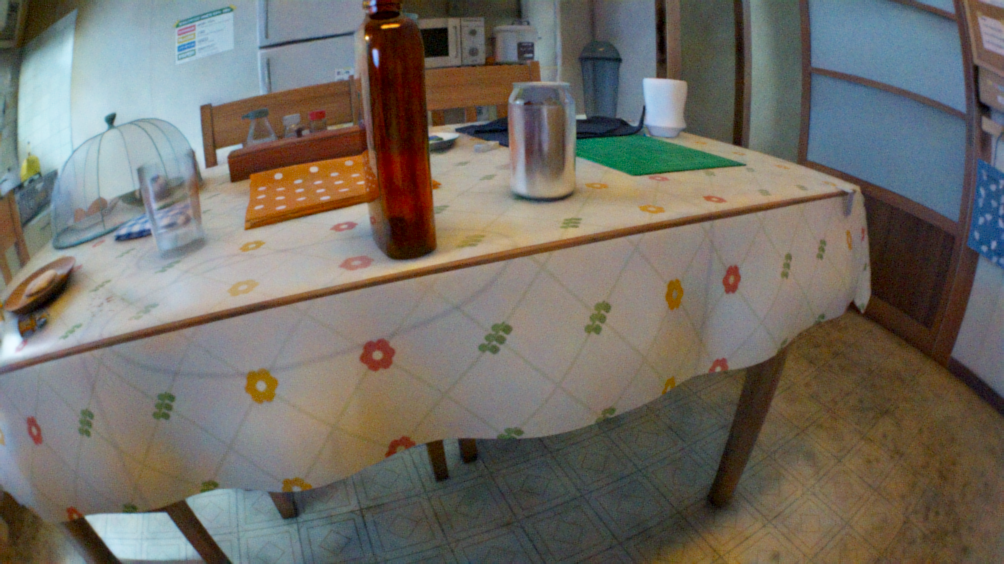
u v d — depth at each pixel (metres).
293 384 0.310
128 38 1.649
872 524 0.708
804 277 0.514
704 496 0.917
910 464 0.821
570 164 0.457
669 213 0.431
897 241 1.339
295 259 0.360
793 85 3.358
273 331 0.304
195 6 1.792
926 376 1.120
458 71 1.122
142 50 1.736
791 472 0.929
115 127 0.551
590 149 0.708
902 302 1.352
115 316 0.277
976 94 0.749
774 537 0.774
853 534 0.707
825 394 1.162
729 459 0.836
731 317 0.491
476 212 0.445
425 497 0.968
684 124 0.836
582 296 0.394
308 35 1.646
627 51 2.570
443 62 2.158
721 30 3.136
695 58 3.503
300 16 1.596
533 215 0.431
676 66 2.325
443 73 1.110
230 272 0.343
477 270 0.354
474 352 0.370
